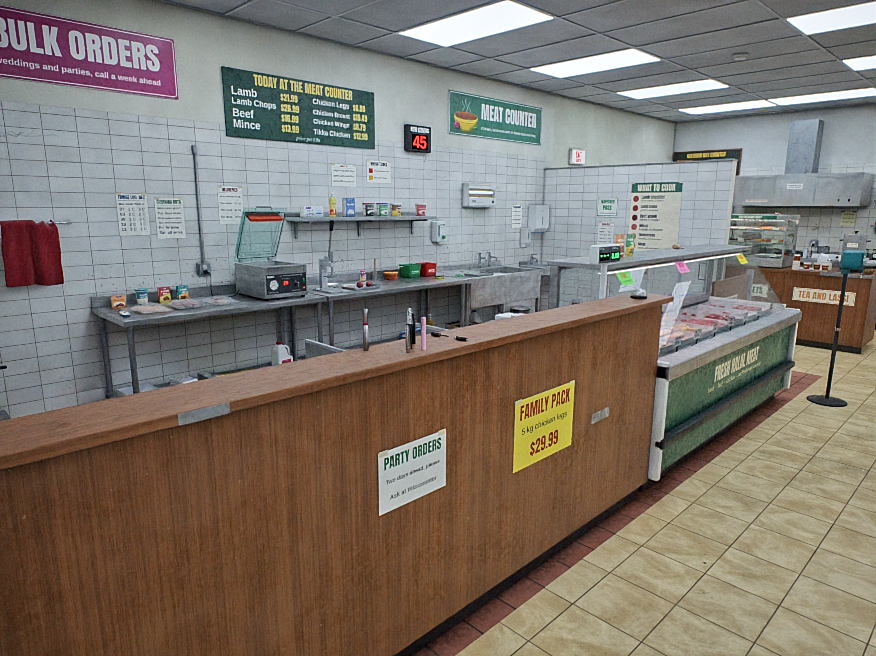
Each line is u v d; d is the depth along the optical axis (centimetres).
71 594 125.8
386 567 193.0
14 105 369.0
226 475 147.2
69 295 406.1
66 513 122.7
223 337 489.8
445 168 639.8
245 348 505.4
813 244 879.4
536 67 611.5
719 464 377.5
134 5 407.4
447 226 655.5
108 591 131.1
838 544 288.5
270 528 158.8
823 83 685.0
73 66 387.2
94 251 412.8
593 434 278.9
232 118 465.8
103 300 419.7
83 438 117.3
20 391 394.4
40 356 399.5
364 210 551.8
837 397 512.6
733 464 377.7
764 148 914.6
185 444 138.5
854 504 327.6
